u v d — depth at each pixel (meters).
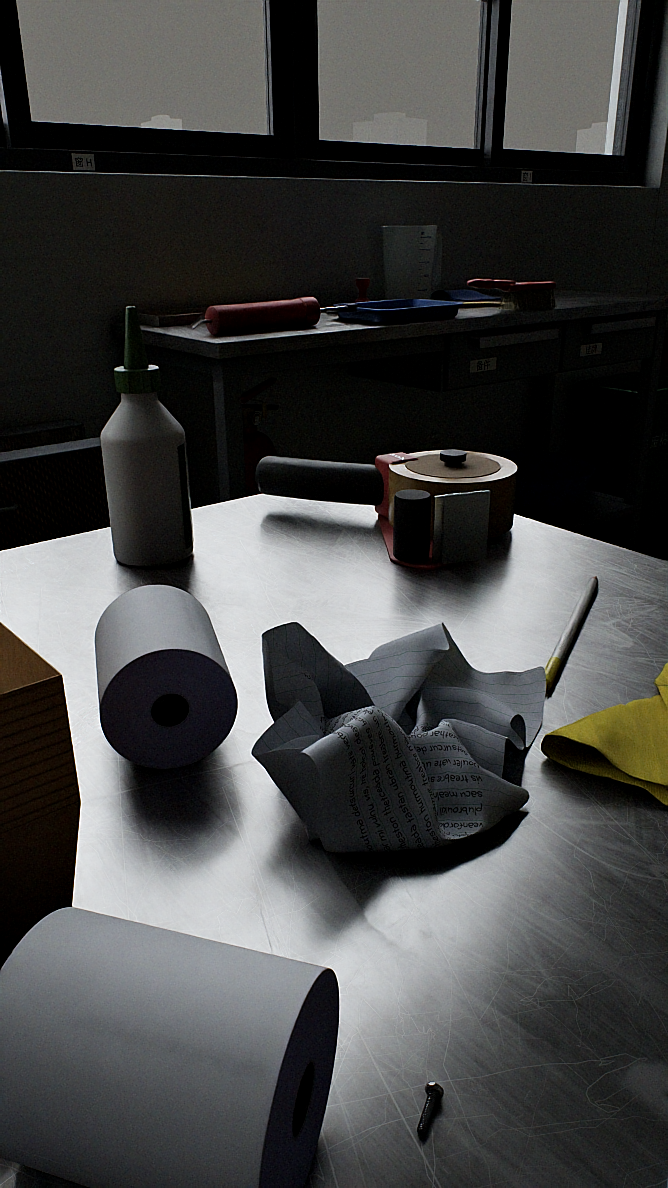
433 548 0.653
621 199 2.847
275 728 0.382
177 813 0.386
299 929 0.322
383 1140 0.247
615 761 0.395
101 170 1.884
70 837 0.309
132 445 0.622
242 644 0.540
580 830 0.372
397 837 0.352
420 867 0.352
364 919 0.326
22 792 0.289
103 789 0.403
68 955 0.229
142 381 0.620
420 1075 0.266
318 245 2.194
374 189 2.246
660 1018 0.284
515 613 0.579
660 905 0.331
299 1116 0.226
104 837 0.371
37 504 1.622
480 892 0.339
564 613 0.578
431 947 0.313
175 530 0.657
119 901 0.336
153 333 1.777
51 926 0.239
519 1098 0.259
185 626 0.421
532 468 2.779
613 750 0.402
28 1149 0.214
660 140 2.908
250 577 0.642
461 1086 0.263
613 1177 0.237
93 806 0.391
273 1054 0.204
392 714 0.425
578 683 0.491
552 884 0.342
